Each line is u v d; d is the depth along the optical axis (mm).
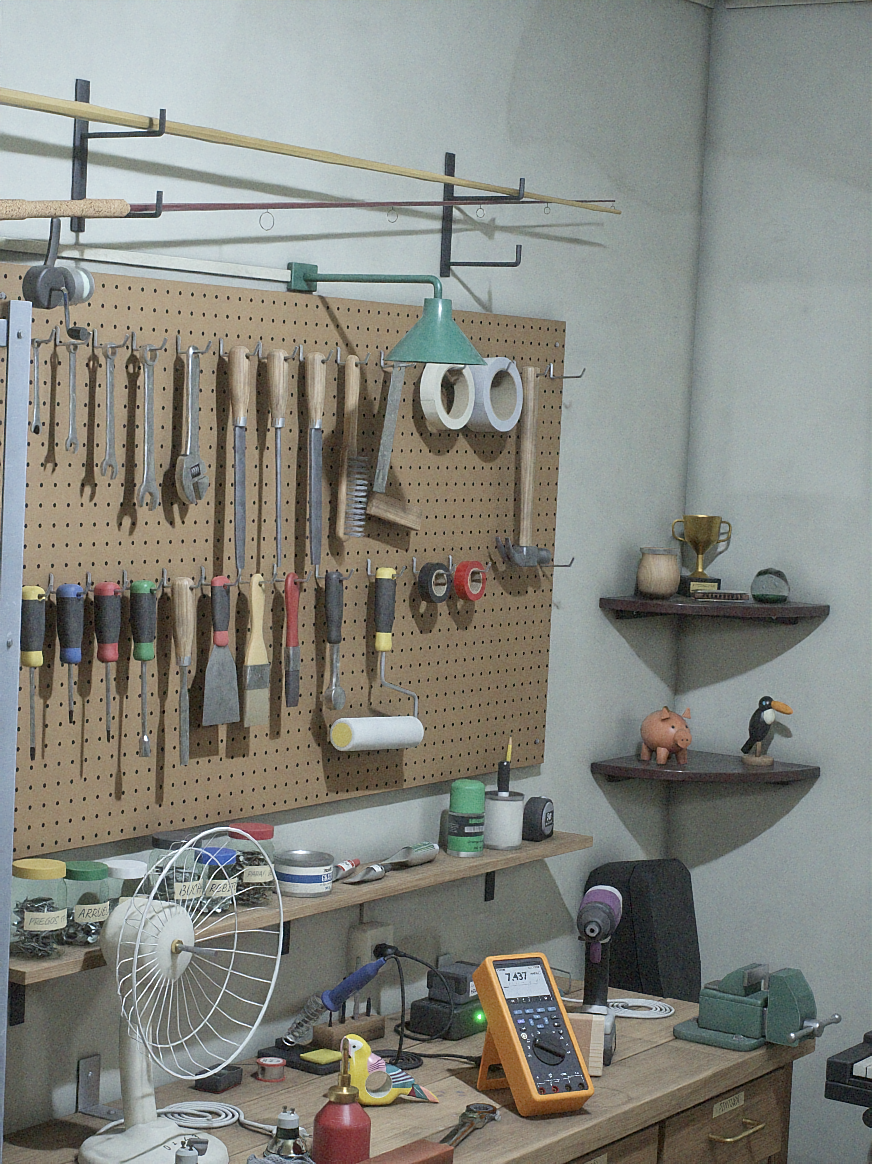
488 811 3942
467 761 3955
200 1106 3298
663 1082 3544
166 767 3330
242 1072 3426
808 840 4432
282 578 3510
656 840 4557
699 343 4519
